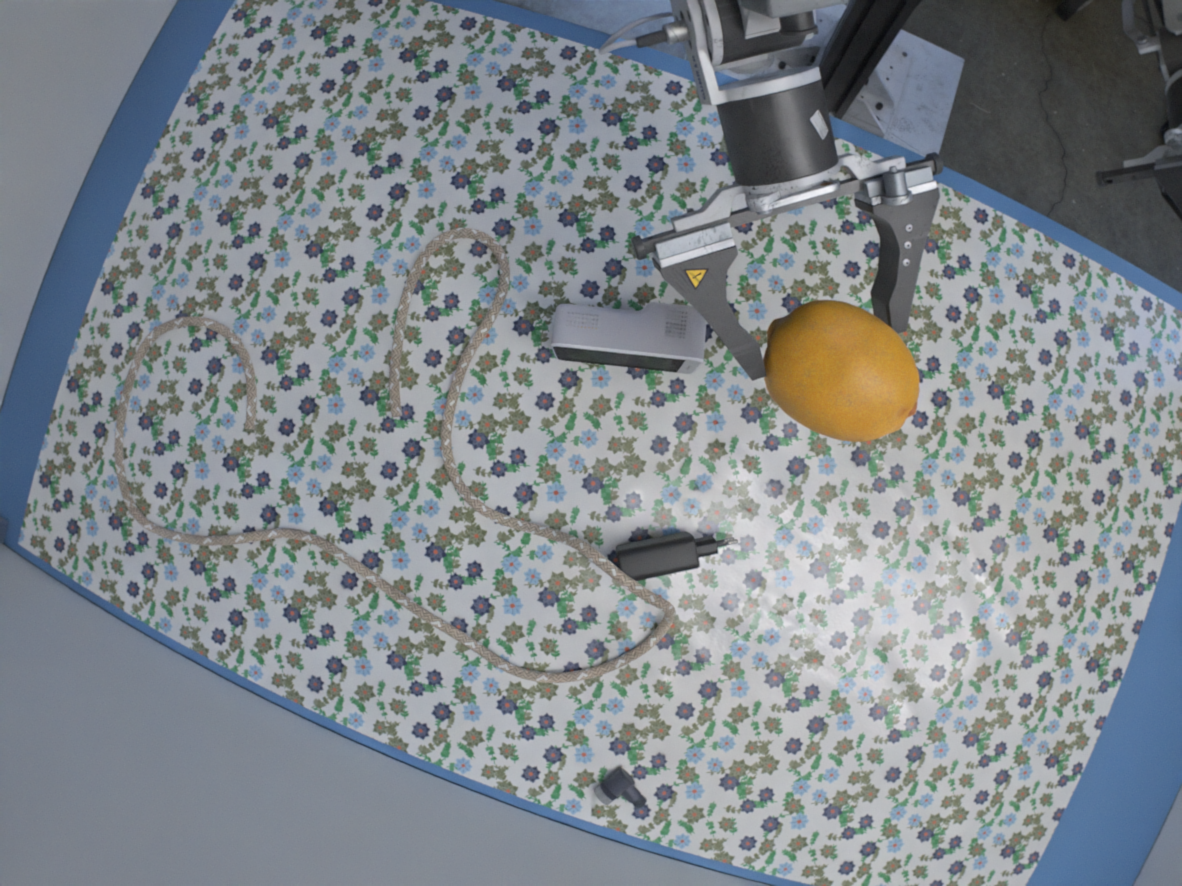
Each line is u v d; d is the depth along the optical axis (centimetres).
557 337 59.5
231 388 67.0
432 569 66.6
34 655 49.9
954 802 66.3
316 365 67.3
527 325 67.8
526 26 69.5
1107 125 150.2
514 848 57.8
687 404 67.8
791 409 41.5
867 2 73.7
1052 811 66.4
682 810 65.9
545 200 68.4
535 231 68.3
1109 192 149.3
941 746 66.6
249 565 66.3
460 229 67.2
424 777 64.6
